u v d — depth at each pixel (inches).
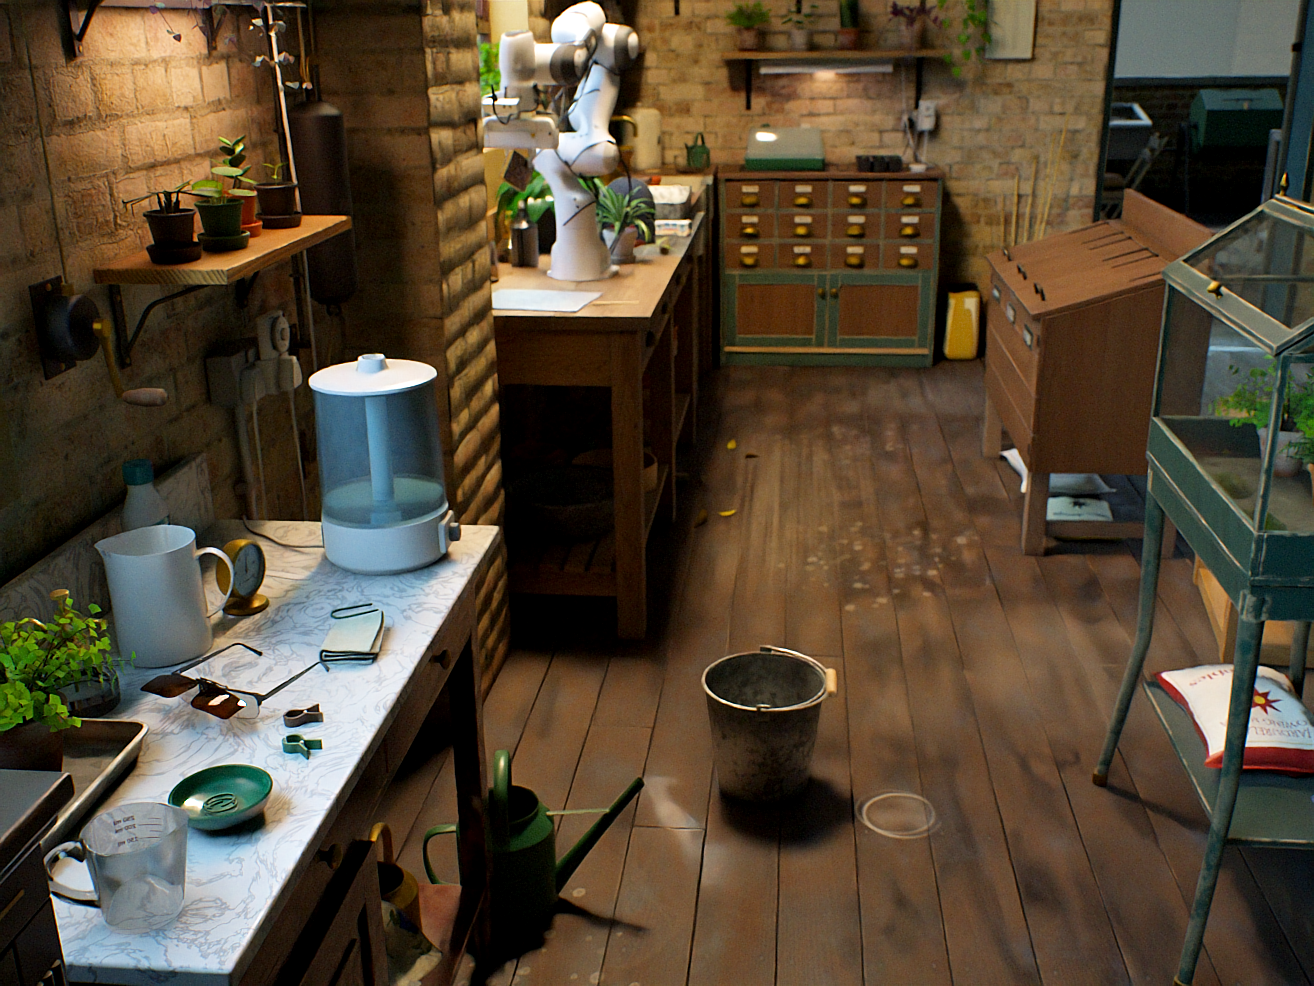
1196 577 148.43
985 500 176.23
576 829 105.20
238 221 75.14
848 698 125.01
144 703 60.43
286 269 96.91
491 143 129.05
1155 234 164.58
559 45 127.12
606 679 129.26
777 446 199.92
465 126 113.19
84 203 69.17
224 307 86.54
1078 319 147.34
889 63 235.77
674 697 125.66
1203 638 136.19
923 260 237.37
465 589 73.21
